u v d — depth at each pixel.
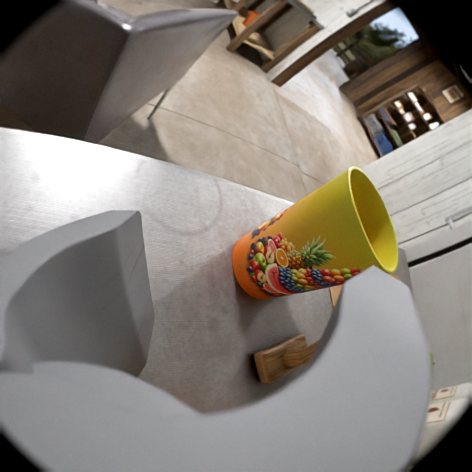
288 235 0.188
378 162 1.418
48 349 0.052
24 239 0.141
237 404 0.195
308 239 0.173
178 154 1.279
